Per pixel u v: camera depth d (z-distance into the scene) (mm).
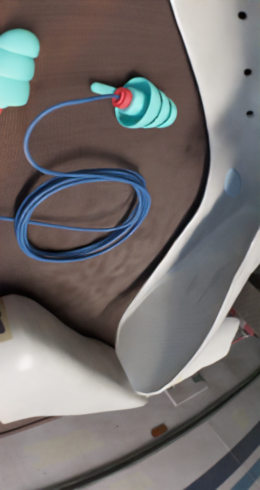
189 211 265
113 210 214
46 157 158
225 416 1266
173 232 273
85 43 123
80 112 150
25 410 198
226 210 291
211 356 418
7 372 167
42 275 218
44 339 180
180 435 1077
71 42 119
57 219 192
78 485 733
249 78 170
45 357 175
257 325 354
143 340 264
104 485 779
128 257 260
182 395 1286
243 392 1464
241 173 255
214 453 1041
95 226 215
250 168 249
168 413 1187
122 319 277
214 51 154
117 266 260
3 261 189
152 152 197
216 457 1022
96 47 127
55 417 456
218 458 1019
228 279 270
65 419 983
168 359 248
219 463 993
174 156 210
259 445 1132
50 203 180
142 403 284
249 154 231
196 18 133
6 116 130
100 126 163
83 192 189
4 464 710
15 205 167
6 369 166
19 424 416
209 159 233
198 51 148
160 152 201
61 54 122
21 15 96
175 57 153
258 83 171
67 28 113
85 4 106
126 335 269
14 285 208
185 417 1194
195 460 986
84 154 170
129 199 215
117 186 201
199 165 231
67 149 162
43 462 783
